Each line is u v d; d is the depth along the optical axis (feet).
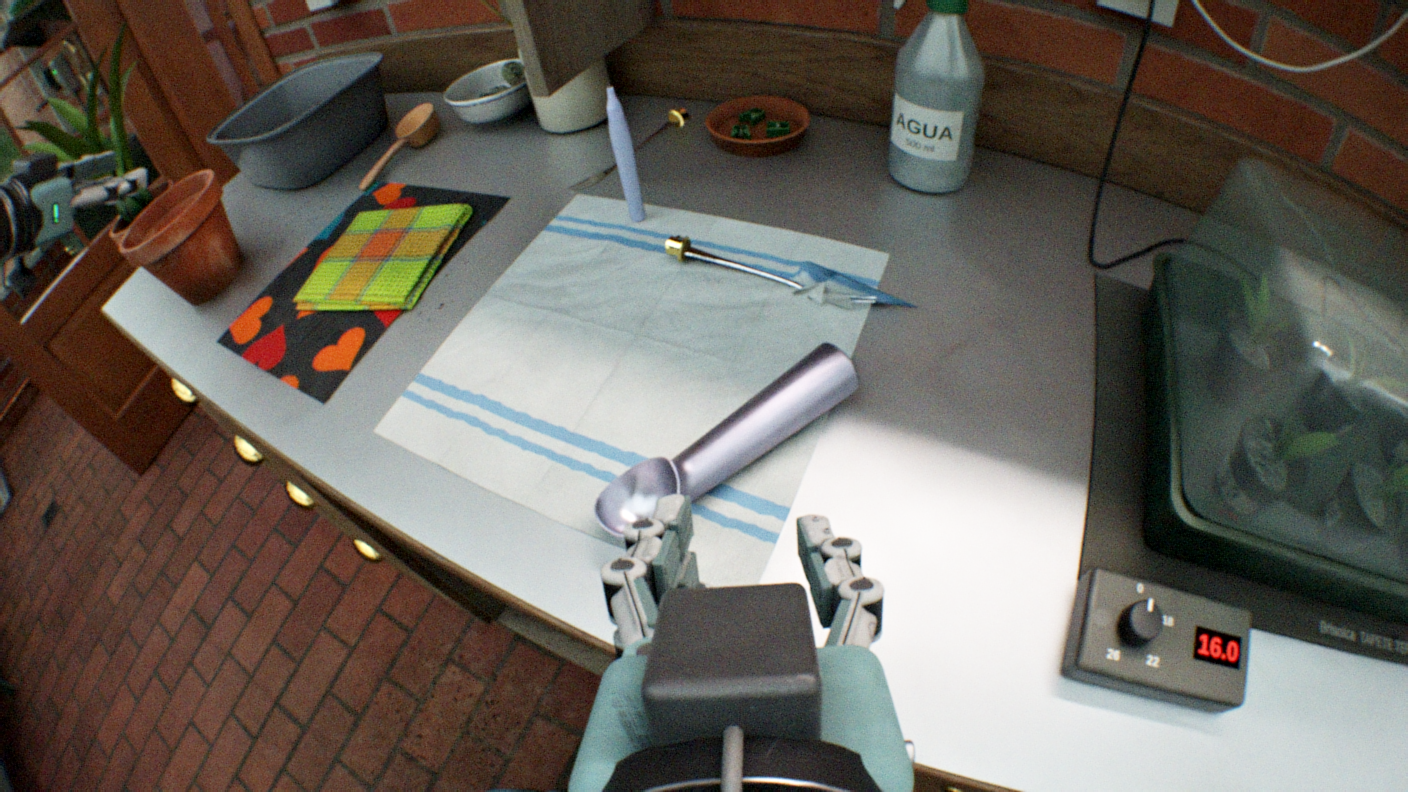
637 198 1.692
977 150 1.858
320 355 1.595
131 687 3.692
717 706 0.315
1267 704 0.724
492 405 1.388
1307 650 0.754
